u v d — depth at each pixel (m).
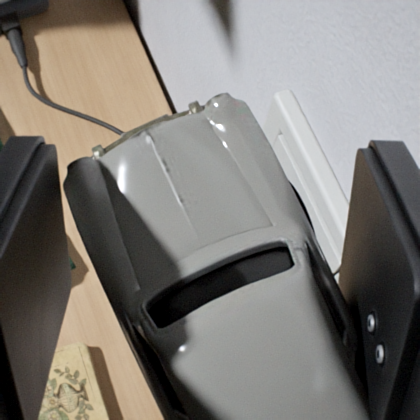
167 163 0.106
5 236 0.079
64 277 0.112
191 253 0.103
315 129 0.239
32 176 0.092
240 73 0.297
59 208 0.107
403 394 0.081
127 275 0.104
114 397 0.385
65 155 0.433
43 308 0.096
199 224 0.104
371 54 0.180
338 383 0.090
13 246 0.081
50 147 0.100
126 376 0.390
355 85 0.196
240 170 0.107
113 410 0.383
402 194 0.087
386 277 0.086
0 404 0.080
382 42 0.172
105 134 0.440
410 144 0.178
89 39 0.463
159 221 0.104
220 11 0.291
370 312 0.093
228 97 0.110
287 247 0.102
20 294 0.084
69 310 0.400
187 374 0.091
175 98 0.448
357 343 0.101
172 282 0.101
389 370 0.082
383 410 0.084
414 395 0.077
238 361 0.090
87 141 0.437
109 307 0.403
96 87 0.451
